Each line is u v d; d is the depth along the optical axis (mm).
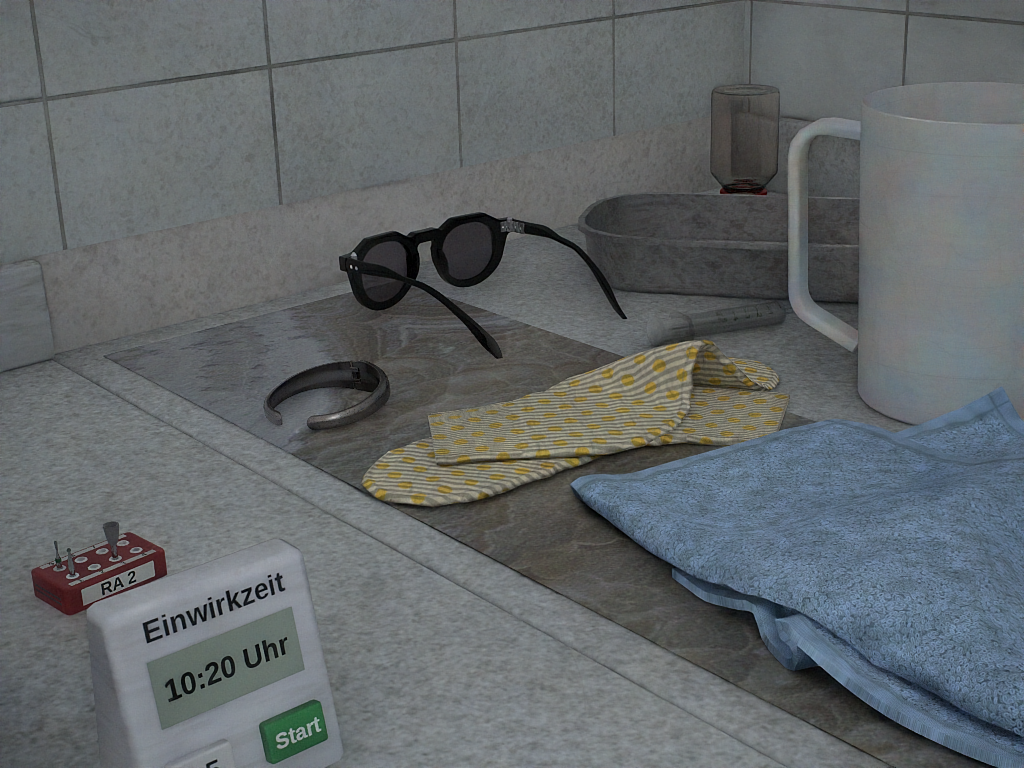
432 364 869
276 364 877
